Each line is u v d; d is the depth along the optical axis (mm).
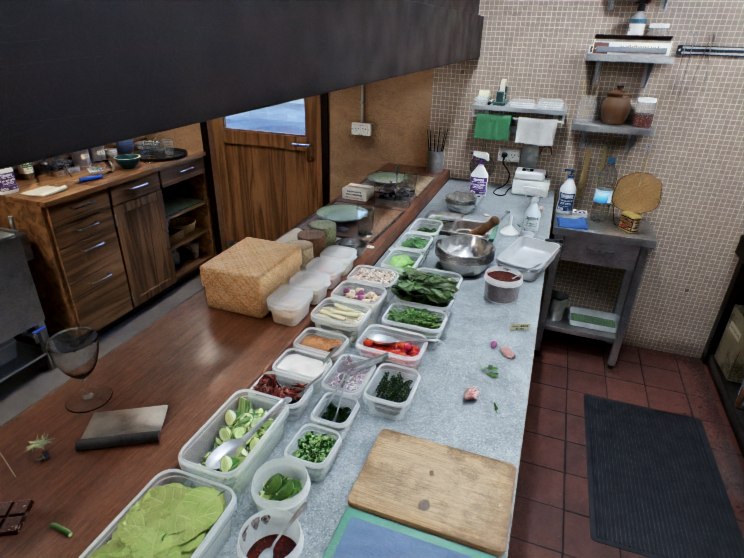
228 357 1243
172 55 615
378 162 3130
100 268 2857
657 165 2598
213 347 1280
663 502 2018
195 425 1029
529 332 1479
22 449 960
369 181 2705
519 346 1412
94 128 530
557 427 2396
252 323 1388
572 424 2417
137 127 584
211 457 967
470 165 2937
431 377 1277
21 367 2543
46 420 1032
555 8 2469
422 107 2895
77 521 824
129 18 547
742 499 2042
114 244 2922
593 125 2448
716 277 2722
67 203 2586
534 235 2137
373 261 1867
